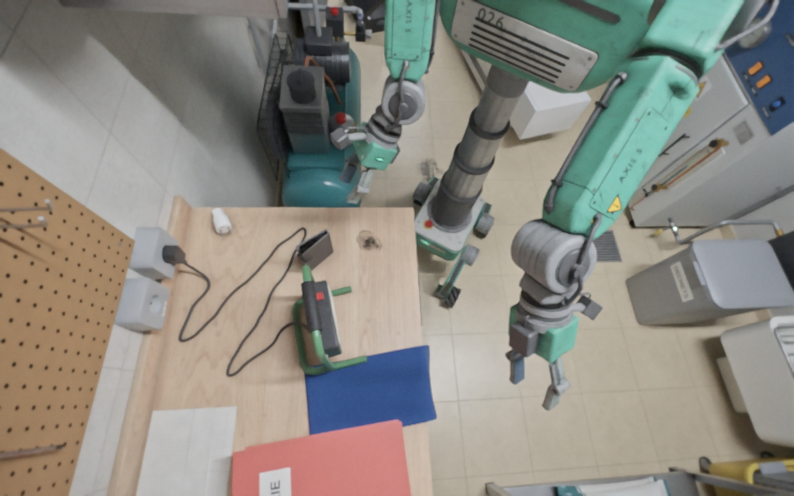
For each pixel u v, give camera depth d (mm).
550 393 489
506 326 1831
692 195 1758
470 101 2408
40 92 527
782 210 1872
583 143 406
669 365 1836
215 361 811
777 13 1343
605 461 1632
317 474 680
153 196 806
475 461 1581
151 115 801
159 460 729
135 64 747
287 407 789
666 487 1405
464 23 755
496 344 1790
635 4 598
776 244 1630
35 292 492
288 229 953
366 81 2385
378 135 628
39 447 465
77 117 595
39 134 525
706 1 354
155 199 814
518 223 2075
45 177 534
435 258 1939
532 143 2319
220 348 822
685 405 1765
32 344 487
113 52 682
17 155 491
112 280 642
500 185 2166
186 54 962
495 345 1788
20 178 472
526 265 432
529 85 1940
